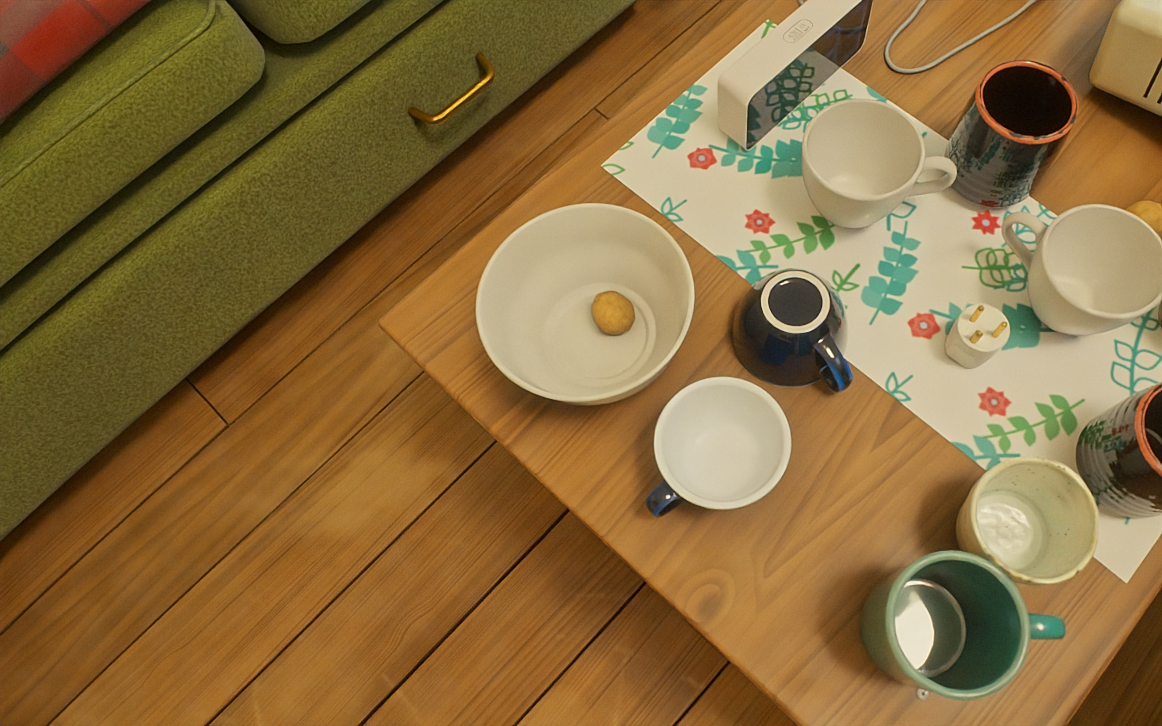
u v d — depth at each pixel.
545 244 0.517
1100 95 0.612
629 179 0.587
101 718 0.849
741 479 0.501
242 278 0.865
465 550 0.911
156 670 0.867
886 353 0.537
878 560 0.490
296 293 1.028
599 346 0.535
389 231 1.059
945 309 0.548
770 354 0.501
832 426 0.520
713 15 1.184
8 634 0.880
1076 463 0.495
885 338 0.541
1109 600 0.481
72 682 0.863
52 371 0.747
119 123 0.642
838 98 0.611
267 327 1.011
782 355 0.497
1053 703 0.461
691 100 0.611
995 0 0.646
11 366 0.713
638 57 1.157
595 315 0.520
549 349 0.532
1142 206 0.547
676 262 0.497
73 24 0.584
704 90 0.615
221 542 0.916
